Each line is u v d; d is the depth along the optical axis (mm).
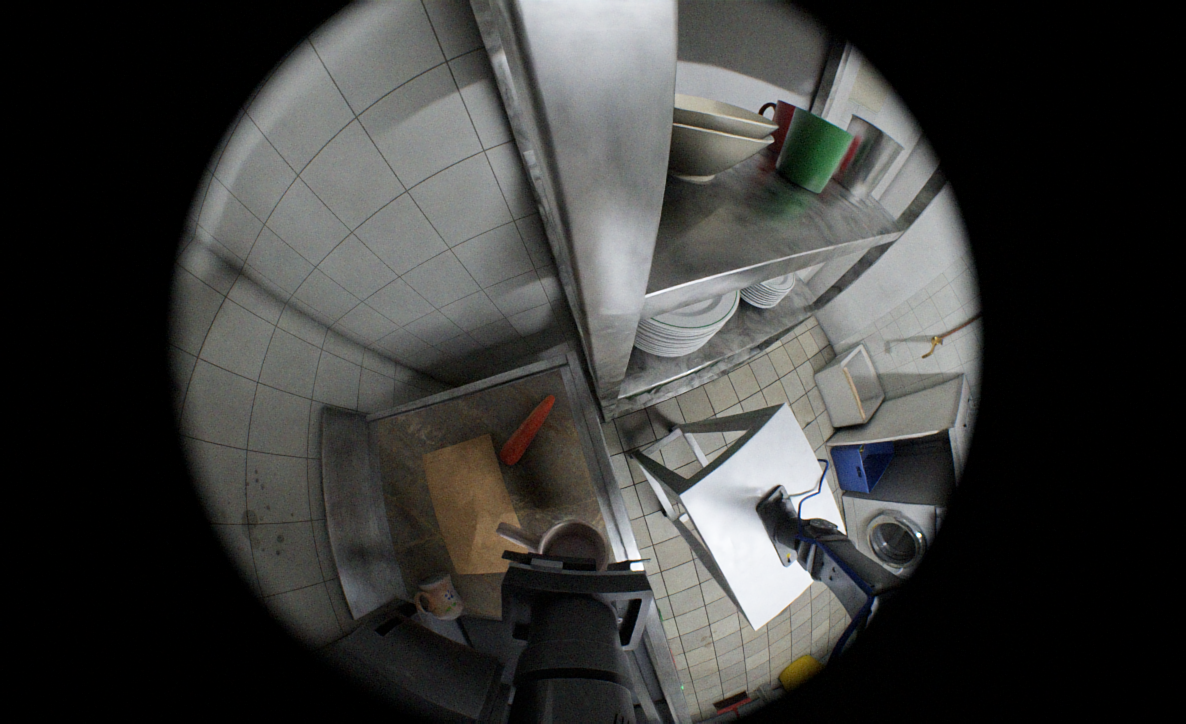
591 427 370
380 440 424
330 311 361
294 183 117
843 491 618
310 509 185
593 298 91
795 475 250
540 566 101
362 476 359
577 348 1030
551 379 429
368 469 388
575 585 87
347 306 379
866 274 622
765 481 265
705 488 290
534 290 589
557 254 447
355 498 306
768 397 1056
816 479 230
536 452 374
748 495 264
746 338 415
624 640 67
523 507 332
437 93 141
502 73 132
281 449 180
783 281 369
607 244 65
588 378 1318
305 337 316
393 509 342
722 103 113
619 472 1065
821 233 109
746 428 429
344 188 183
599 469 347
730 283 117
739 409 1074
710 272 107
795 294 432
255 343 169
